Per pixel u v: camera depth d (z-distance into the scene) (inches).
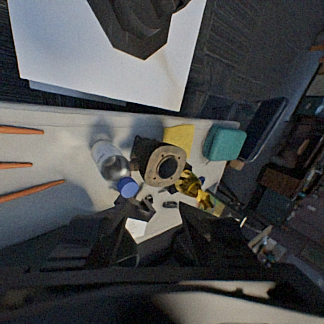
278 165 139.33
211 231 3.60
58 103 34.87
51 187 14.71
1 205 13.13
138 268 2.84
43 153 13.16
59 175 14.65
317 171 113.46
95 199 18.10
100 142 14.17
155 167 13.94
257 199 150.69
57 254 2.90
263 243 93.95
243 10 53.05
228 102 69.67
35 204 14.56
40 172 13.65
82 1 11.72
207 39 49.76
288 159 138.23
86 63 13.28
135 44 14.48
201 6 16.93
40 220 15.48
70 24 11.83
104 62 13.98
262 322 2.01
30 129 11.81
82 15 11.99
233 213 27.28
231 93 68.16
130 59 15.08
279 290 2.66
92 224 3.44
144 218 17.75
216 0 46.09
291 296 2.61
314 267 108.64
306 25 78.13
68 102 35.83
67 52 12.34
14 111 11.12
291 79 94.40
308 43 86.82
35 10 10.69
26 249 13.22
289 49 79.00
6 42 27.60
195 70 52.17
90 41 12.84
